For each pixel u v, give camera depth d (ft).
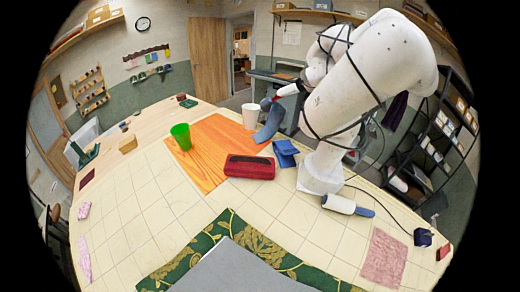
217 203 1.162
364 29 0.347
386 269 0.455
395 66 0.176
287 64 5.505
